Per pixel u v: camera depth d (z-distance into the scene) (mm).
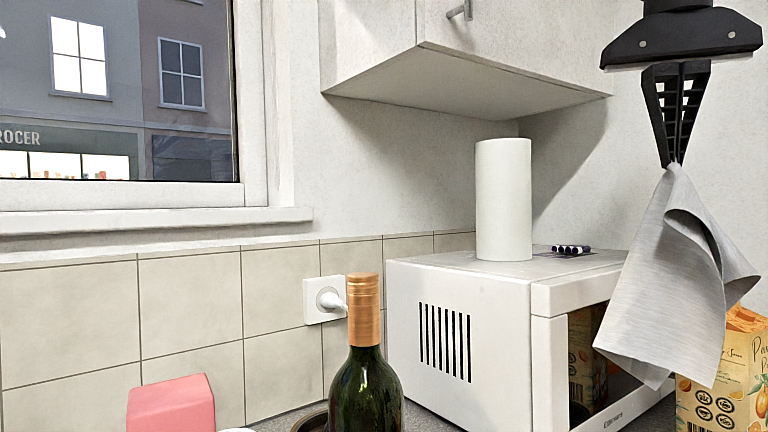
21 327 546
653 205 429
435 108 960
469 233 1058
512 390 592
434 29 577
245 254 717
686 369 410
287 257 763
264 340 739
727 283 421
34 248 559
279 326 755
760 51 776
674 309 417
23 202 647
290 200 793
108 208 712
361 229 871
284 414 773
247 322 720
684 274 410
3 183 634
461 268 689
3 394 537
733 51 395
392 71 689
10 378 540
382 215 903
